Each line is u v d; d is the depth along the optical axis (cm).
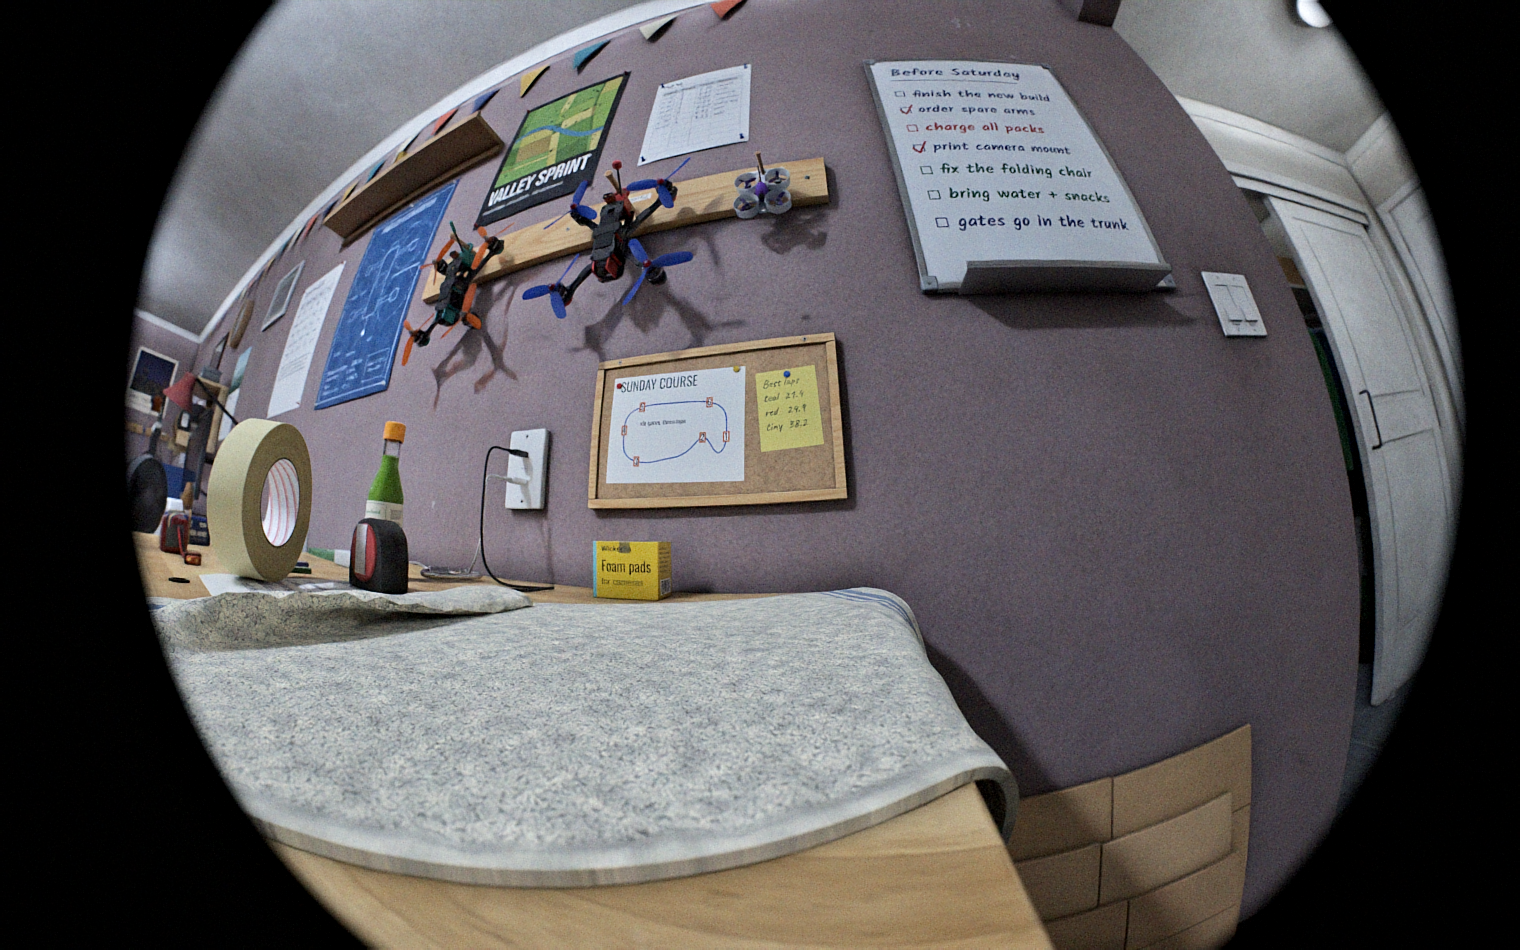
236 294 135.2
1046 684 38.5
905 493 46.8
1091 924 22.1
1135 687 36.1
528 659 15.2
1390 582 50.0
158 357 112.2
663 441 51.6
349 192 103.4
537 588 39.6
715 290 57.4
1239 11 55.8
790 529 47.6
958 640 41.6
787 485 48.0
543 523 52.2
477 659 13.9
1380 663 44.4
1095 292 49.4
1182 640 36.2
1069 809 32.2
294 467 22.4
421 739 6.7
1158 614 37.9
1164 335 46.2
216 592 10.6
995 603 42.1
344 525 59.4
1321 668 28.4
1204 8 62.0
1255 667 32.3
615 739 9.1
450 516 55.1
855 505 47.2
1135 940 18.6
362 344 71.7
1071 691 37.7
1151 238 48.9
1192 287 47.2
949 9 72.9
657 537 49.5
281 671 6.6
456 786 5.4
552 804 5.7
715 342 55.1
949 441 47.5
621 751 8.5
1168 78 94.5
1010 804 8.0
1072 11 68.3
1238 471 39.8
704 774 7.8
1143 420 44.1
